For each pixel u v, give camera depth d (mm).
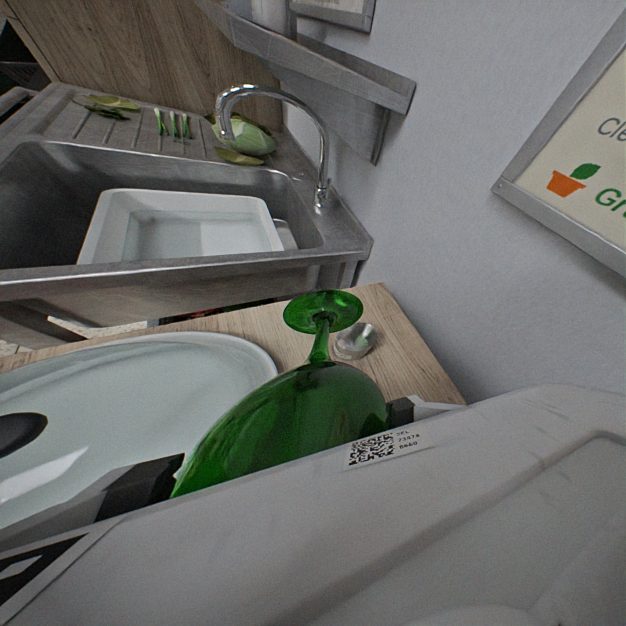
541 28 213
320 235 617
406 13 337
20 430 127
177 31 746
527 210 247
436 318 456
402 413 94
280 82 977
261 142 759
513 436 58
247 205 774
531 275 276
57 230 483
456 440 57
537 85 226
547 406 74
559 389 87
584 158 201
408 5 331
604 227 201
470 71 278
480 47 262
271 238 676
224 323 310
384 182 495
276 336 322
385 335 391
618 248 194
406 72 365
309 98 351
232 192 774
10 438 124
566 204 221
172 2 699
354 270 696
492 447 53
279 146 979
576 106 196
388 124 435
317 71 281
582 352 250
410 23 336
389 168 467
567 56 202
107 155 563
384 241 557
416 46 337
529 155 232
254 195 818
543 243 256
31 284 301
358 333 366
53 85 677
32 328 363
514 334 316
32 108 563
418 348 395
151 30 722
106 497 55
